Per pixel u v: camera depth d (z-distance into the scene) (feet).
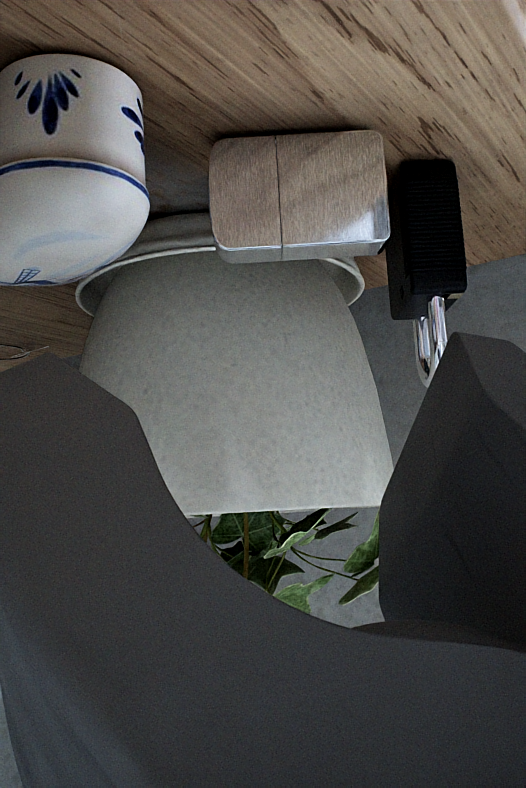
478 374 0.451
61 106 0.628
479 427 0.442
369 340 1.629
